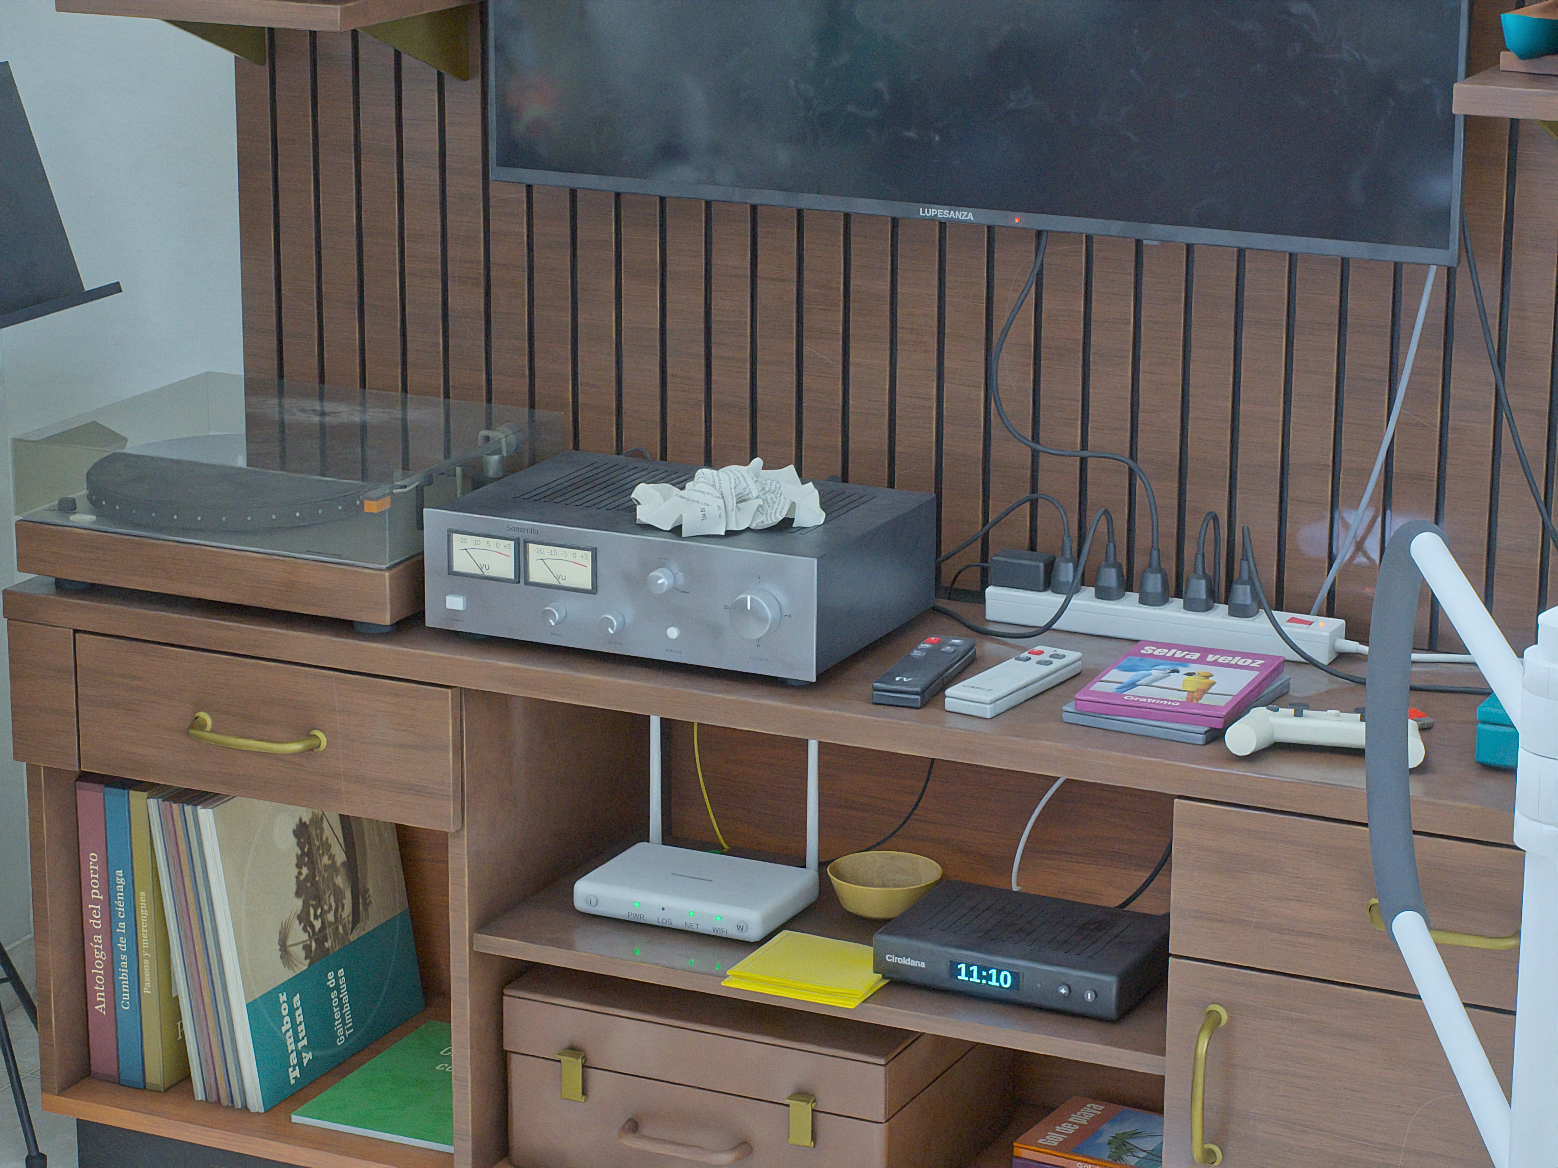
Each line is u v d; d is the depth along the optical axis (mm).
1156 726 3481
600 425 4050
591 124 3853
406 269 4106
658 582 3596
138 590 3895
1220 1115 3453
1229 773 3374
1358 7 3495
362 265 4138
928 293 3856
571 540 3644
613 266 4000
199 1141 3977
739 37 3762
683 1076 3763
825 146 3750
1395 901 3097
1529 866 2486
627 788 4044
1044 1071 4022
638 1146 3757
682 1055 3758
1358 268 3662
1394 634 3156
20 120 4146
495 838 3804
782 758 4069
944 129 3693
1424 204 3511
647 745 4073
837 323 3906
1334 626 3680
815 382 3932
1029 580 3785
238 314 4246
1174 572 3813
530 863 3874
